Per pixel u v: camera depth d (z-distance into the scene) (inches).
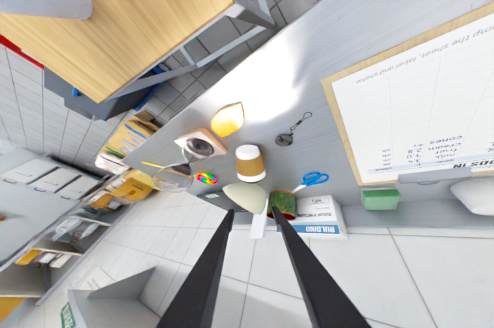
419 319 10.43
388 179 12.60
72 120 63.93
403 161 10.65
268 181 16.80
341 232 13.93
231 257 22.52
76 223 63.37
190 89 42.16
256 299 16.71
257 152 11.16
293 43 6.40
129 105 38.06
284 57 6.87
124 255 42.45
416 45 5.73
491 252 10.81
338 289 2.42
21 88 53.41
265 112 9.46
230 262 21.99
